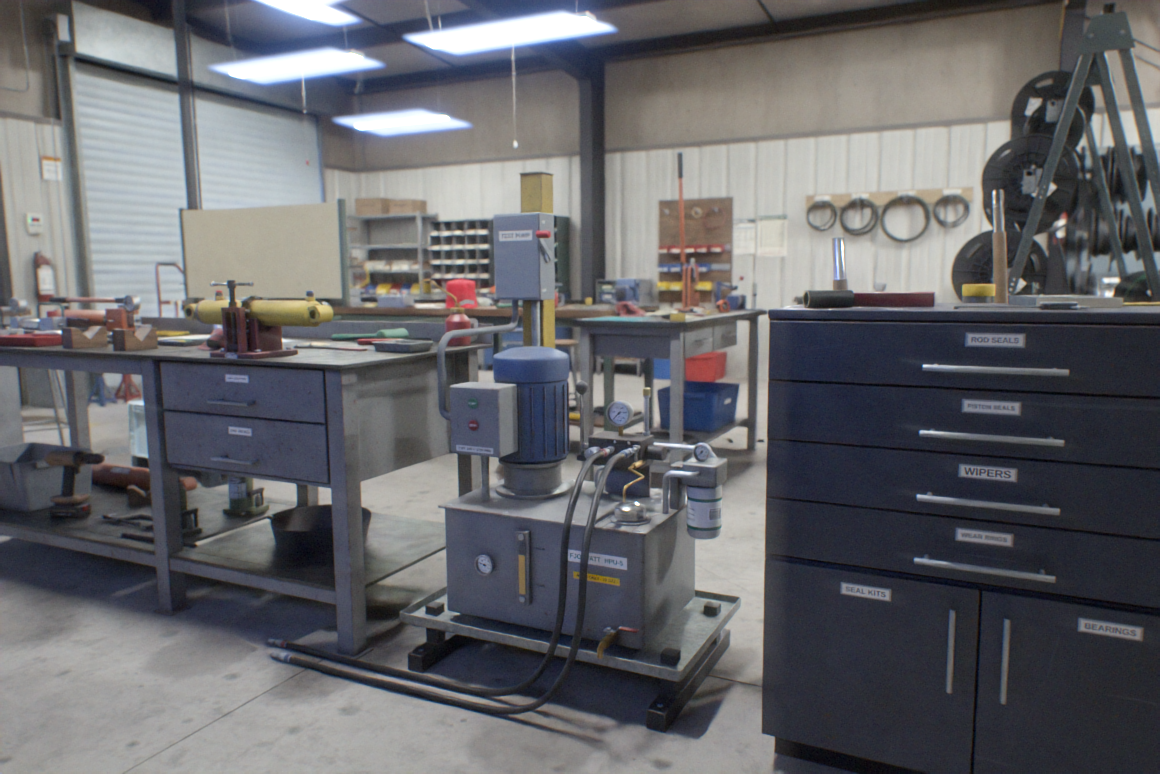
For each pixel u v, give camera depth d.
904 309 1.687
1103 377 1.511
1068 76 4.558
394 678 2.315
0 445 4.350
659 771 1.872
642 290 9.168
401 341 2.755
